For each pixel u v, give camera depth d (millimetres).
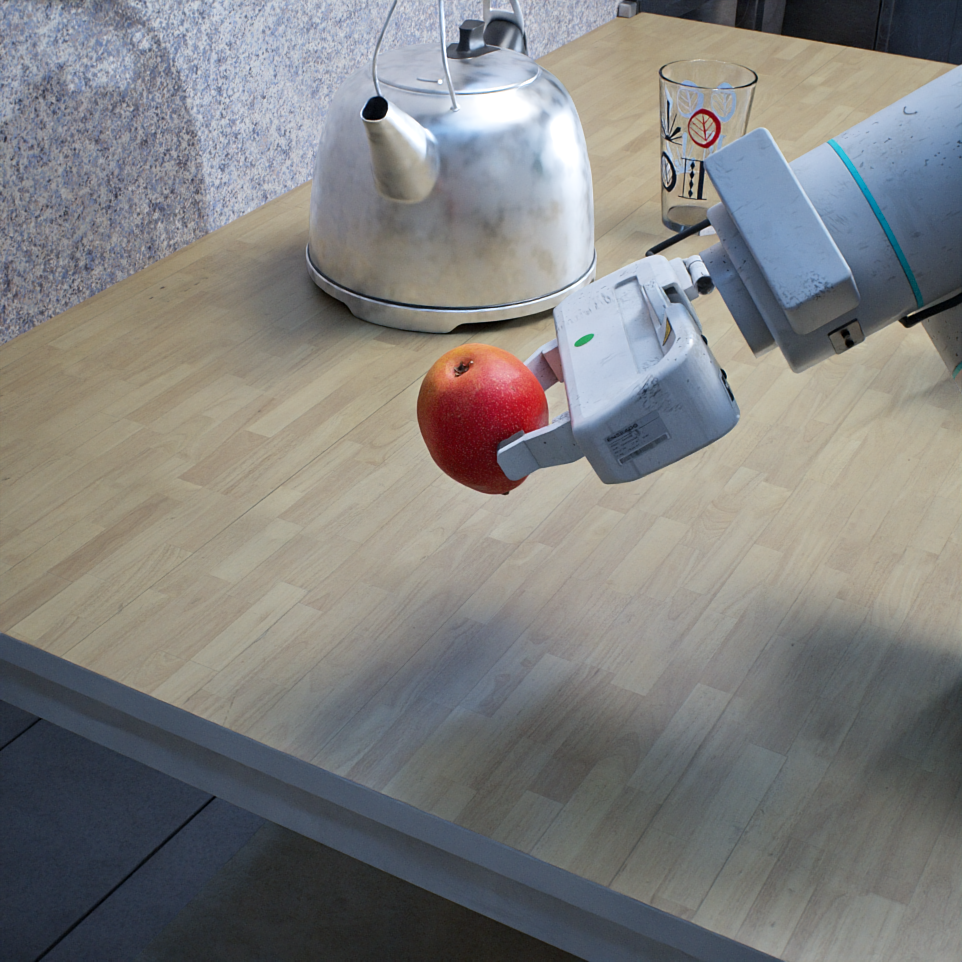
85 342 1213
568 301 893
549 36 1905
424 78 1203
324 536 987
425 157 1166
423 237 1203
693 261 873
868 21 3394
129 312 1261
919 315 781
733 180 751
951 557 982
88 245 1264
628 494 1038
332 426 1108
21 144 1165
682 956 747
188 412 1121
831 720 844
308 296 1294
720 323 1266
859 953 704
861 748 825
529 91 1215
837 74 1868
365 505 1019
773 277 730
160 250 1349
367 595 934
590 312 857
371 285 1237
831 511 1025
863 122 771
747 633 909
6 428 1096
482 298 1227
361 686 860
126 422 1106
